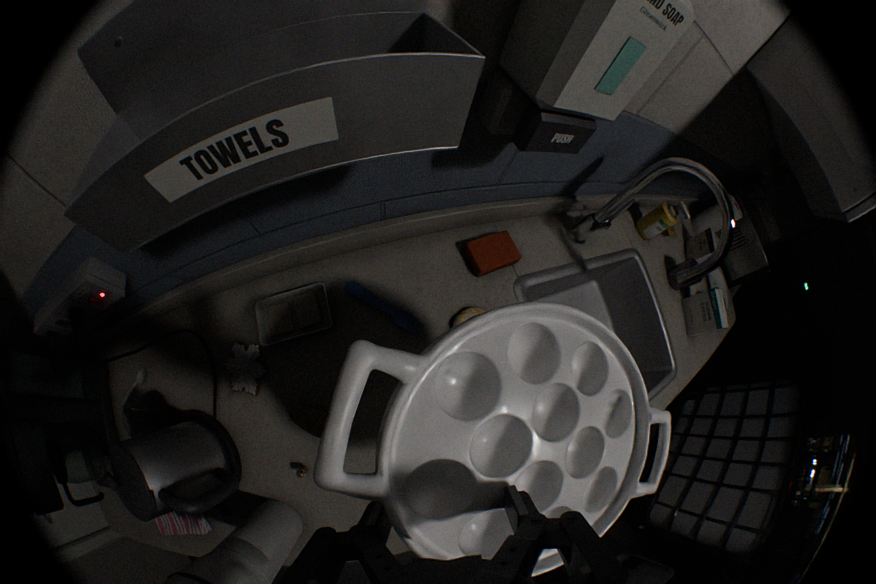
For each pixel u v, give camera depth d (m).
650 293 0.558
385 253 0.464
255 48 0.093
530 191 0.462
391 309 0.427
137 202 0.076
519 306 0.165
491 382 0.171
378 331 0.427
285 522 0.271
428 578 0.064
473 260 0.462
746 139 0.276
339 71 0.080
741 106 0.168
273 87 0.073
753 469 0.465
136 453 0.134
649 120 0.273
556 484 0.155
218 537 0.251
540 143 0.209
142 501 0.105
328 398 0.385
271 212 0.295
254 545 0.182
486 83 0.204
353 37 0.121
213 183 0.105
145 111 0.074
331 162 0.137
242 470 0.317
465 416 0.159
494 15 0.122
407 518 0.121
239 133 0.086
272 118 0.089
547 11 0.090
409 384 0.135
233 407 0.347
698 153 0.374
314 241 0.387
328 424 0.110
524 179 0.415
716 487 0.626
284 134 0.102
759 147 0.297
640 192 0.574
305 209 0.321
